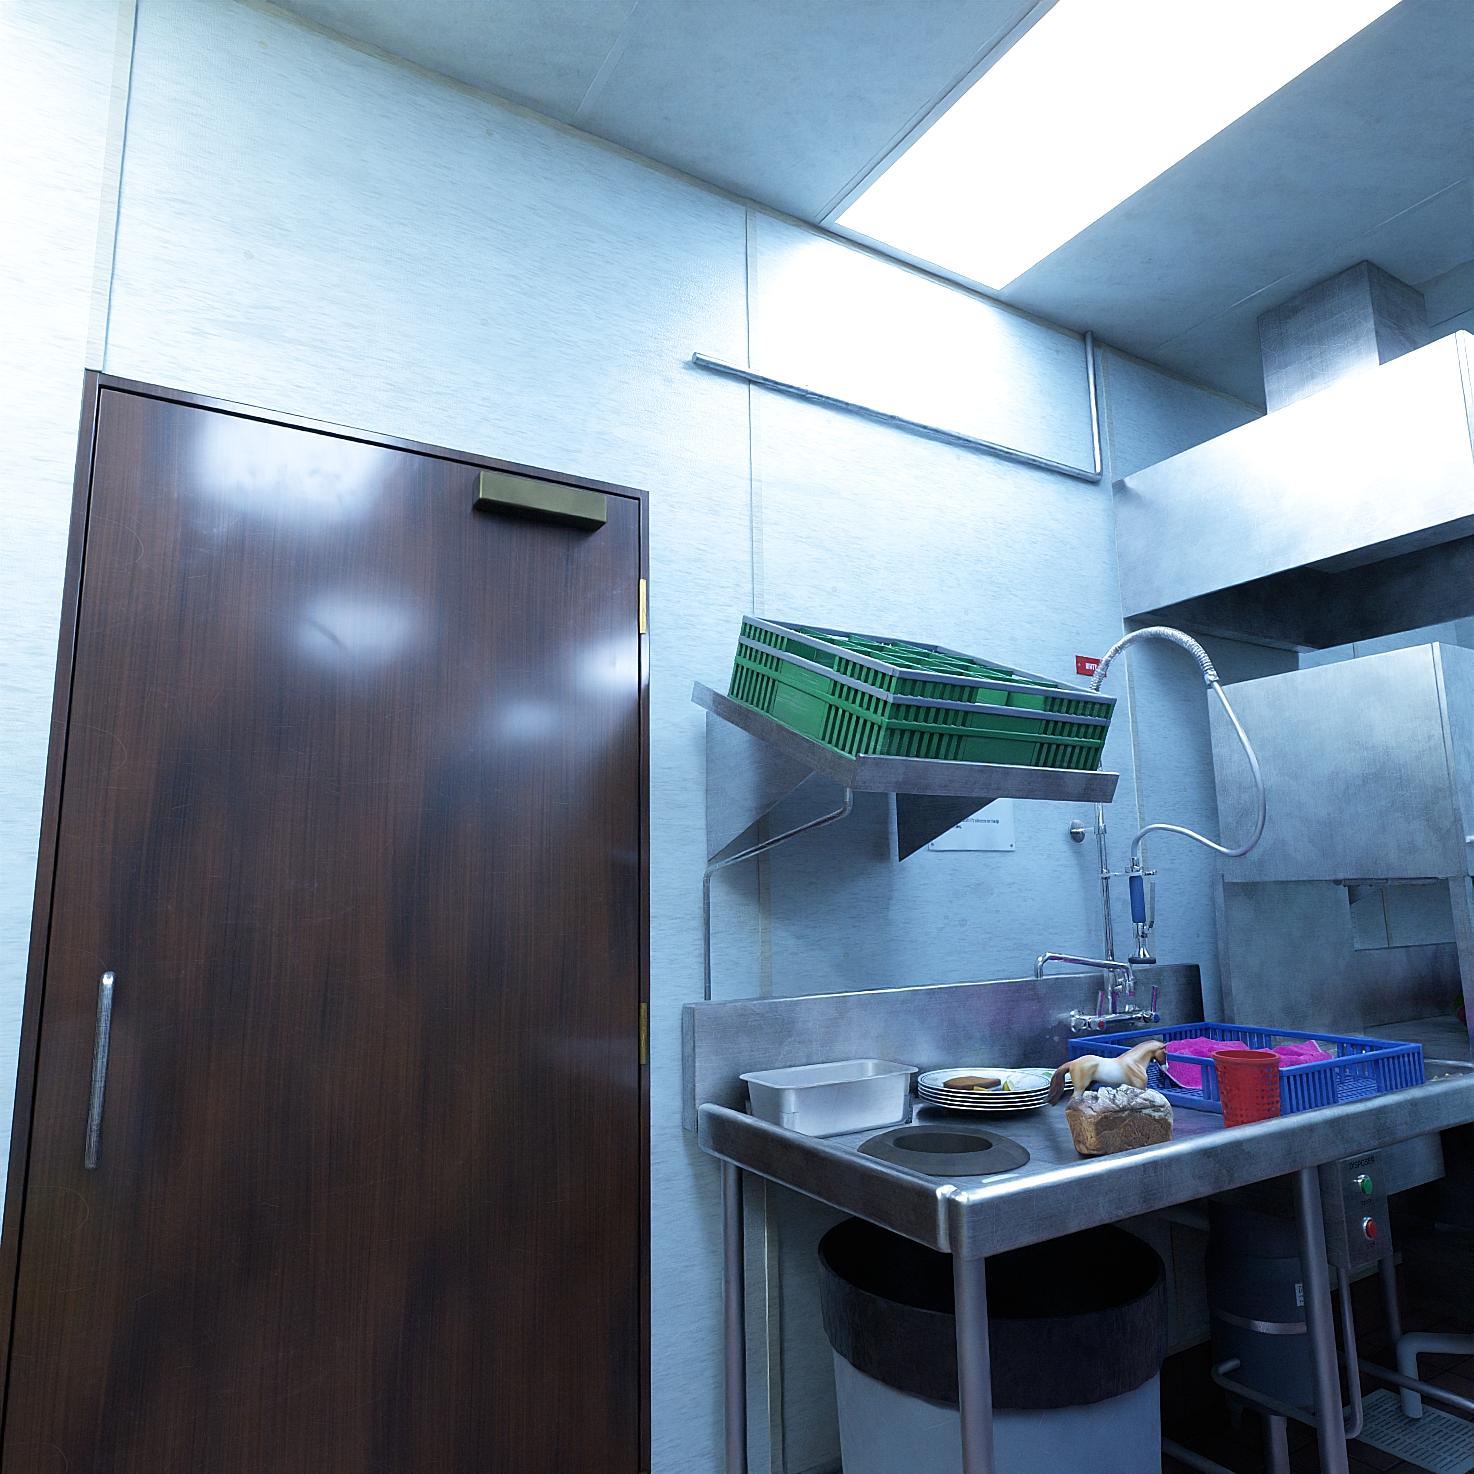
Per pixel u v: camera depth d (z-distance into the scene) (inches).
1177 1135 68.88
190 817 60.48
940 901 90.63
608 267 81.87
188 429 63.56
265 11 69.93
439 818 68.26
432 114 75.61
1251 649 122.78
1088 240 97.77
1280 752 99.07
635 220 83.96
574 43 74.21
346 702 66.18
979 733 63.84
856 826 86.86
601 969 72.78
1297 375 106.50
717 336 86.70
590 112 80.73
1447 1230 95.94
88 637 59.07
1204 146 85.19
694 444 83.78
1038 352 109.49
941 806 83.68
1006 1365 54.85
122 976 57.52
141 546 61.22
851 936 84.87
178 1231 57.15
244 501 64.69
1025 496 104.87
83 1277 54.60
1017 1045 89.67
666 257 85.08
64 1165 54.88
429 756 68.52
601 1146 70.85
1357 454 88.91
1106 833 97.68
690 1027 73.69
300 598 65.62
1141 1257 66.43
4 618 57.03
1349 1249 65.82
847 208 92.02
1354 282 101.98
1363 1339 113.46
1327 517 90.83
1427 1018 126.91
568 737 74.07
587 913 72.84
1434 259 101.77
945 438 99.80
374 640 67.72
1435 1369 106.12
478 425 73.89
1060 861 99.60
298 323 68.10
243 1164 59.30
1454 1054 104.29
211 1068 59.16
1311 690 96.84
